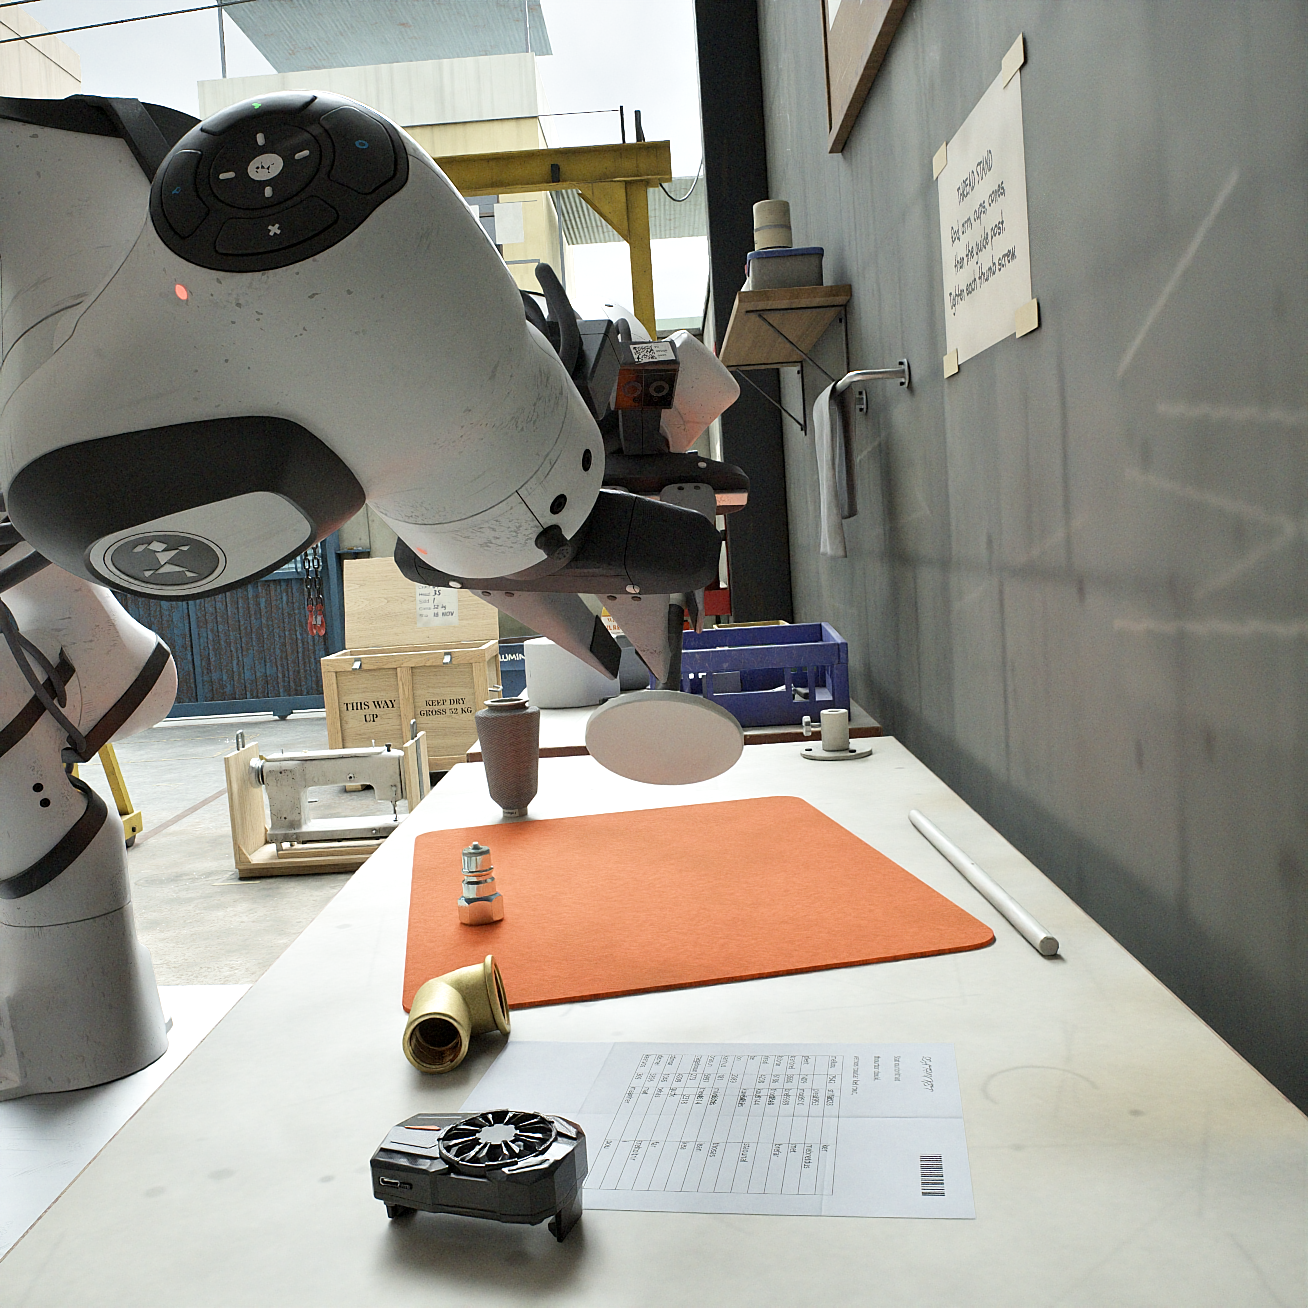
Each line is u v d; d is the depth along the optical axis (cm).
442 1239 48.7
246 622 816.3
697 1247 47.1
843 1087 59.9
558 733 177.0
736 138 302.9
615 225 414.2
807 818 114.7
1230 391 63.7
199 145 34.5
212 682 818.7
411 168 34.6
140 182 40.9
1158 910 78.5
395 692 555.9
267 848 434.8
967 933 80.1
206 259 33.0
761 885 94.2
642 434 85.0
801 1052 64.3
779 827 112.0
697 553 52.1
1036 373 97.2
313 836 420.2
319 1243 48.9
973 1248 45.7
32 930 104.1
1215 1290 41.9
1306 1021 59.5
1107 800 87.1
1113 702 84.7
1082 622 90.2
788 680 170.1
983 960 75.9
